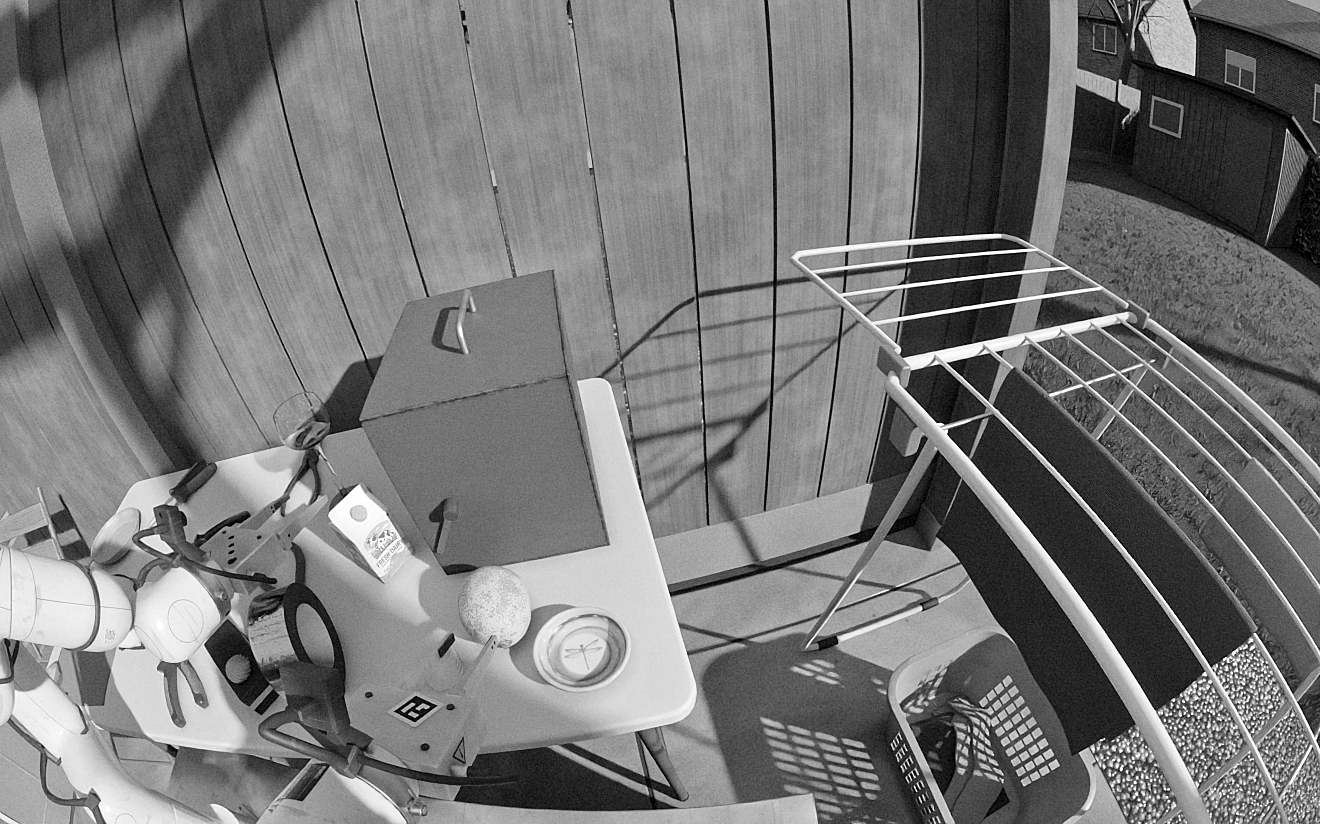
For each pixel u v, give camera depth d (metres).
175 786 0.415
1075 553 0.412
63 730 0.223
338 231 0.692
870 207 0.853
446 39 0.570
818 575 1.333
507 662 0.487
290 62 0.520
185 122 0.507
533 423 0.480
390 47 0.555
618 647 0.483
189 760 0.457
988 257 0.964
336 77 0.557
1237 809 0.399
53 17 0.259
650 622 0.516
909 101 0.739
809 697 1.063
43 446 0.694
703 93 0.692
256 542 0.456
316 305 0.750
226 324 0.718
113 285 0.597
